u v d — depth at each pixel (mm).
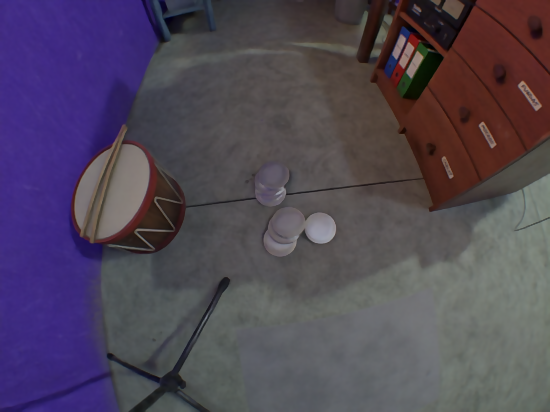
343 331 524
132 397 430
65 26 358
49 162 409
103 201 453
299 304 559
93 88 583
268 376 481
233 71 921
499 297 501
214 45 1036
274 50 987
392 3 1086
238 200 682
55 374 259
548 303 430
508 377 351
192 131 786
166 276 591
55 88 397
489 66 274
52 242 401
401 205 656
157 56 1041
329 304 556
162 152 756
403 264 585
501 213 626
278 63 936
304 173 706
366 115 801
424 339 489
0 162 240
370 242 616
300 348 511
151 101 873
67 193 483
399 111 763
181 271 597
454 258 578
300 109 812
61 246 433
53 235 409
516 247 564
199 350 510
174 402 438
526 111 218
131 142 511
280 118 795
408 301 541
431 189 654
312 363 493
